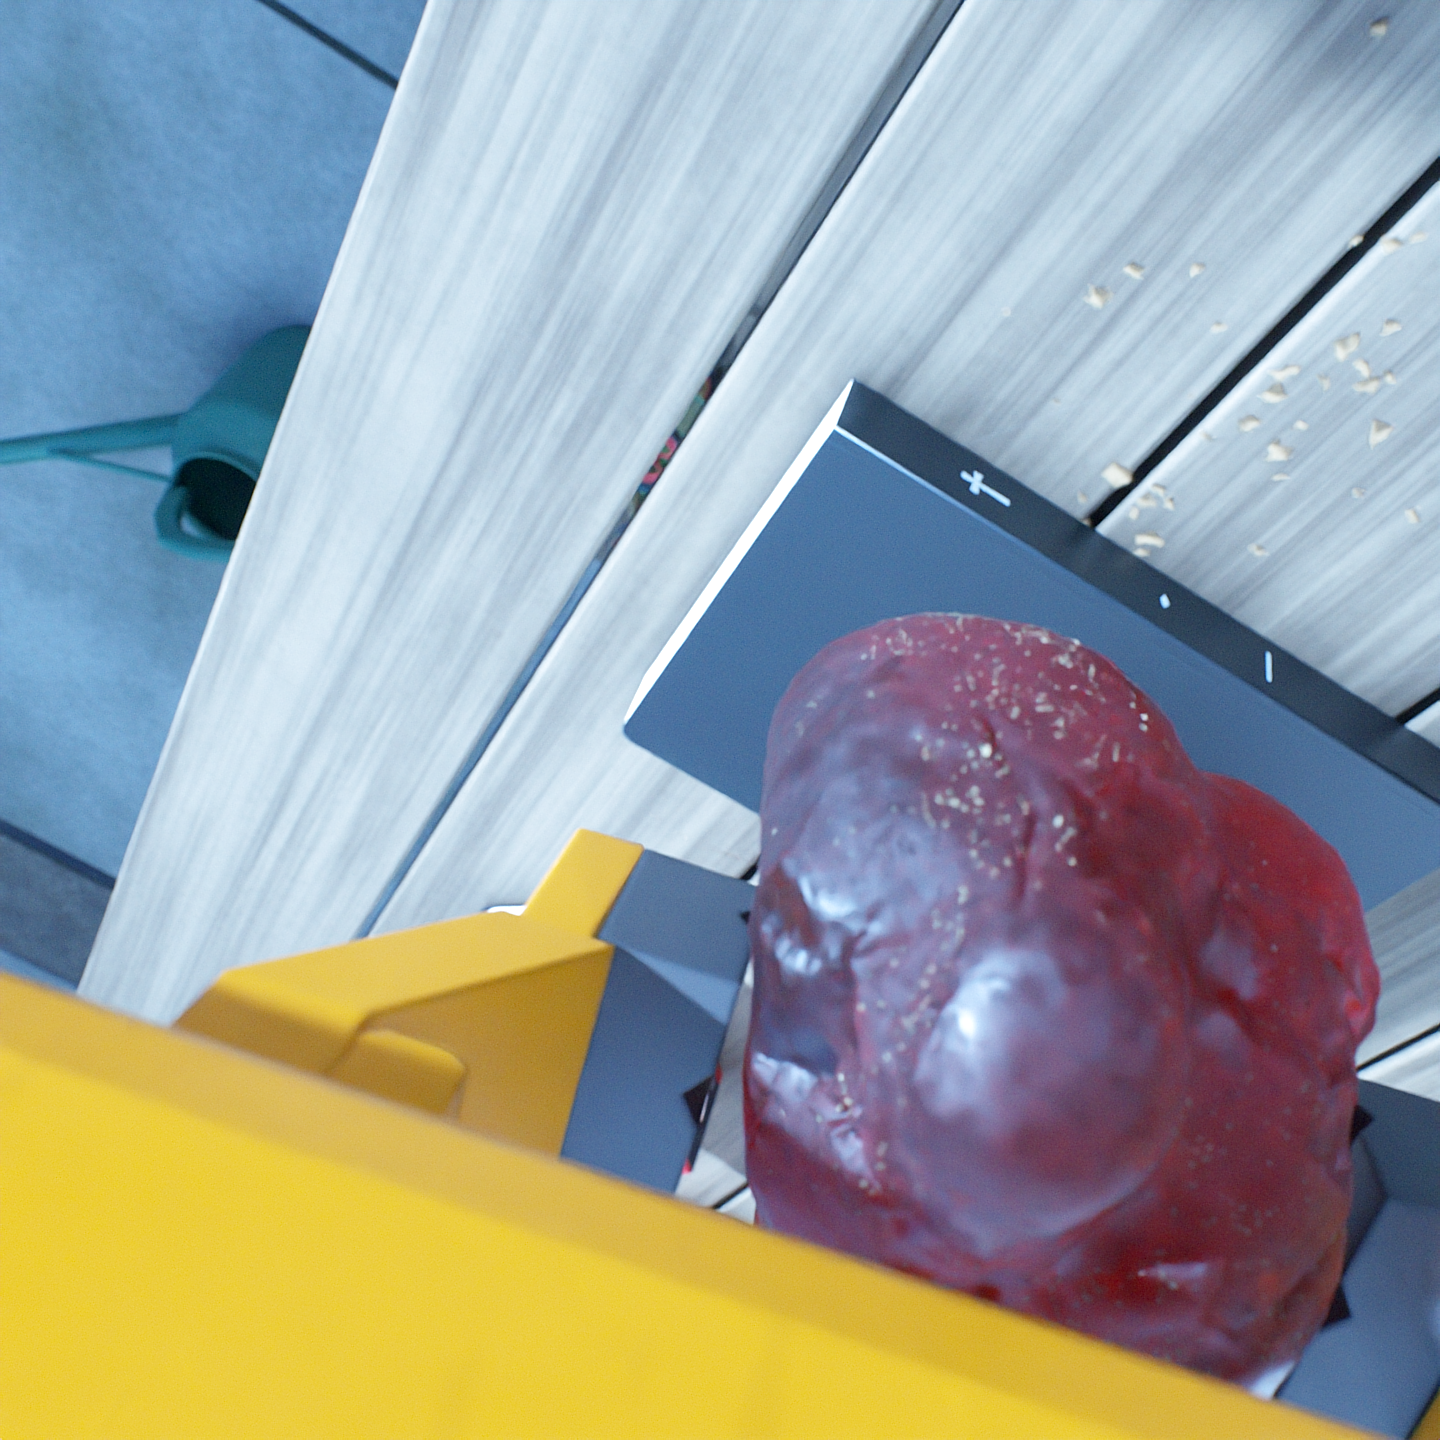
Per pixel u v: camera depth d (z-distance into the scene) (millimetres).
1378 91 308
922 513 376
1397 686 405
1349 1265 87
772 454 409
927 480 370
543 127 362
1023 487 390
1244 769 405
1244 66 311
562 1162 56
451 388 423
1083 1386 51
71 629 1878
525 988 82
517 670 495
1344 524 376
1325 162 320
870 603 400
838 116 341
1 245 1492
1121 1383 52
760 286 376
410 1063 70
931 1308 53
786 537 393
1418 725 413
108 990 725
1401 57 302
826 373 387
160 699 1927
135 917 670
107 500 1701
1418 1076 511
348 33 1242
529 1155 55
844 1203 78
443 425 432
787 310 378
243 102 1312
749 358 391
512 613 477
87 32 1306
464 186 378
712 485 422
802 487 381
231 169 1361
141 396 1579
